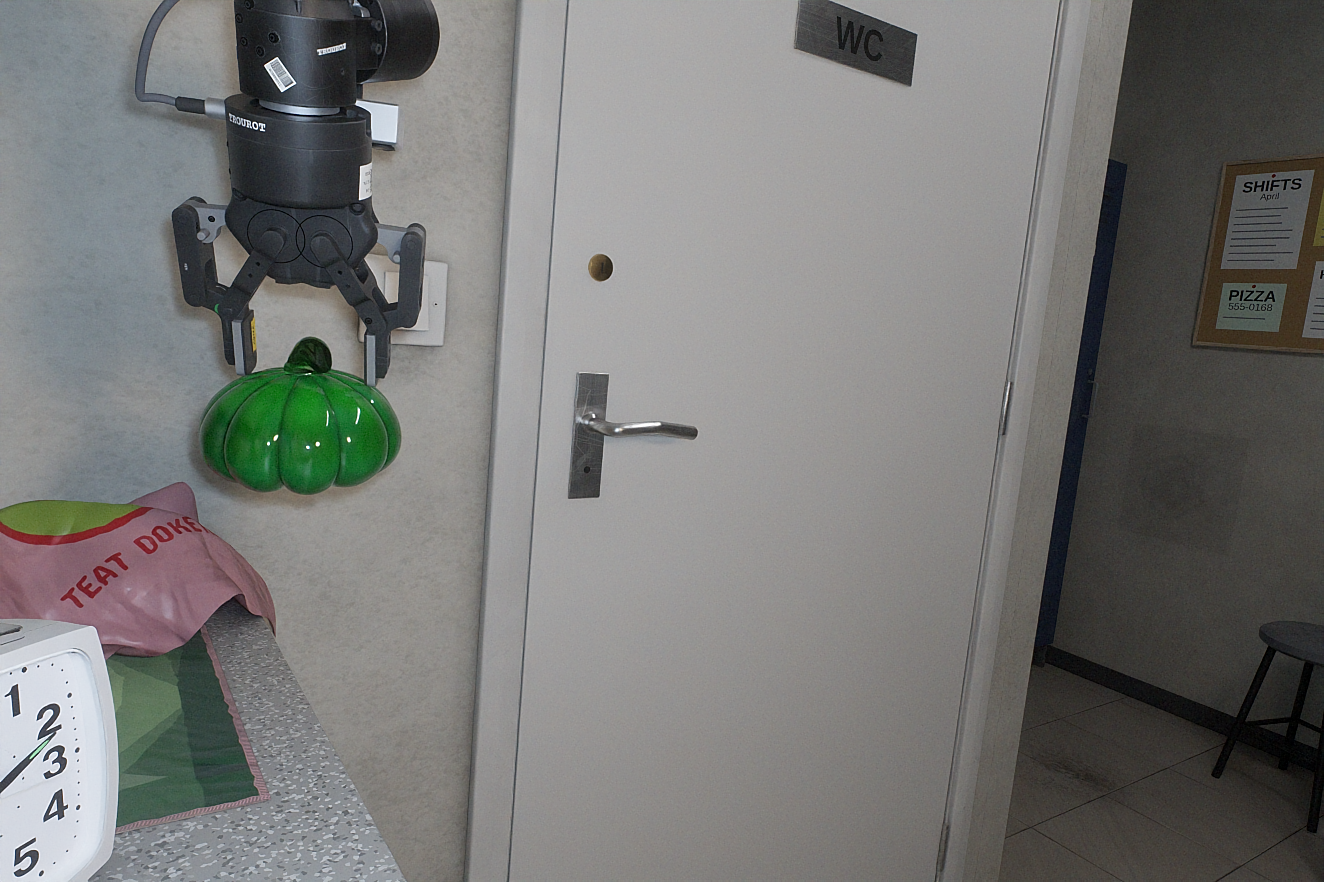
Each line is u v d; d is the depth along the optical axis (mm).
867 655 1374
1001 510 1487
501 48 893
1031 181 1408
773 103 1096
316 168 465
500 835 1032
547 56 906
